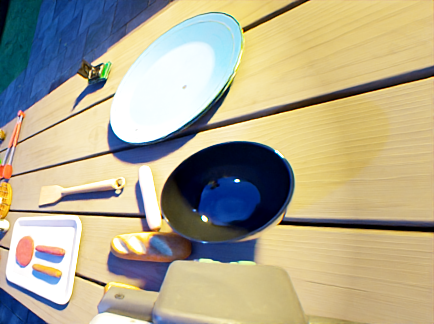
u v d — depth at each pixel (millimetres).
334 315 222
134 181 440
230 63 320
